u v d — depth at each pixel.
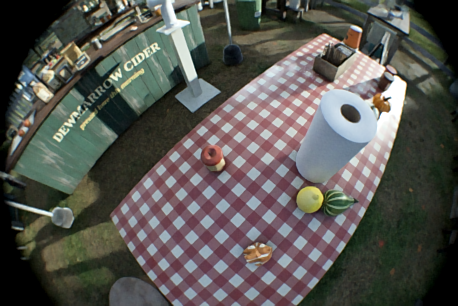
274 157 0.496
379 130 0.501
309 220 0.416
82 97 1.092
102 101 1.296
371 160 0.460
